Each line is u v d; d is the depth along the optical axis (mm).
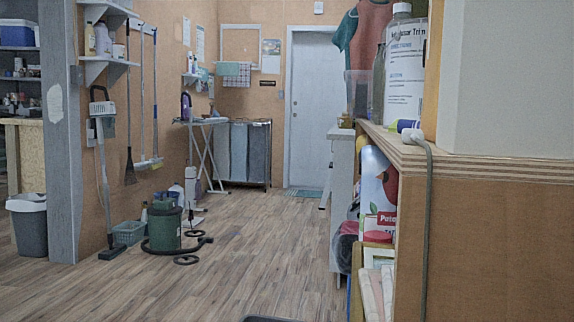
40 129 3164
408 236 394
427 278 396
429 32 537
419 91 808
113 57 3026
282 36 5695
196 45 5058
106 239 3290
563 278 377
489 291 388
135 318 2216
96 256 3069
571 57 364
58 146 2820
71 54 2778
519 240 379
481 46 374
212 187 5366
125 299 2421
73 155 2843
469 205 382
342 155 2582
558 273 377
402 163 387
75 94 2837
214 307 2373
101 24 2956
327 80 5866
